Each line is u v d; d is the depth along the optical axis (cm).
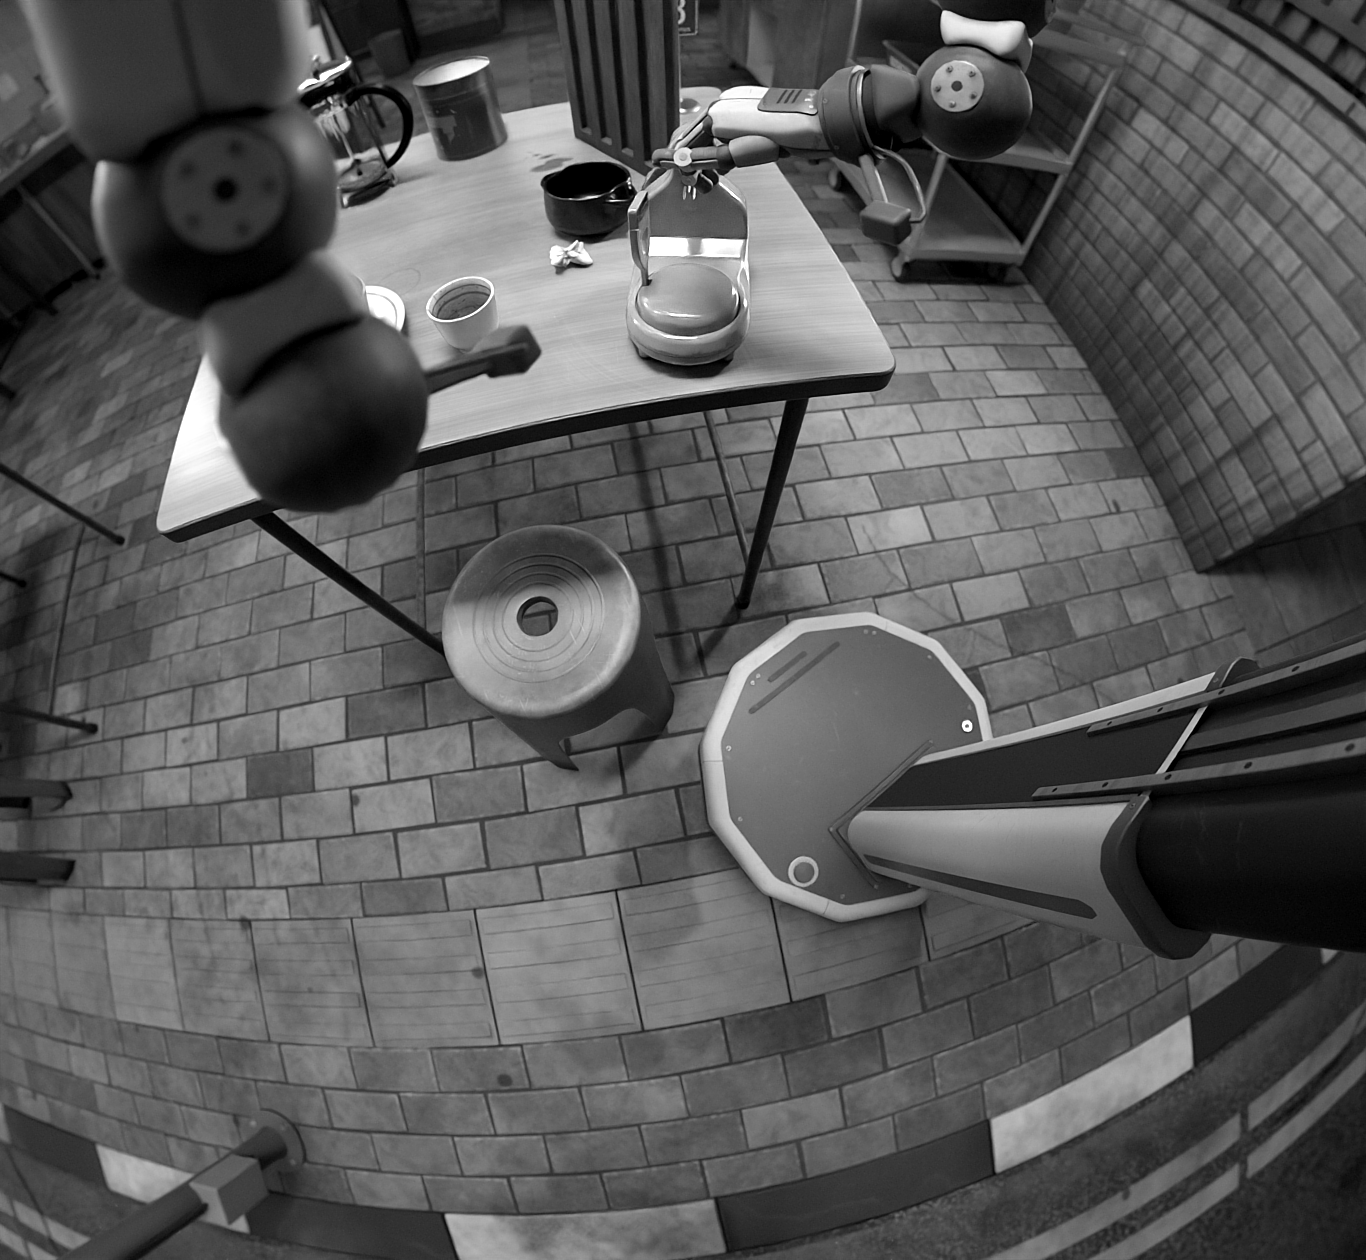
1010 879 37.0
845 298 50.7
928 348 144.1
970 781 55.0
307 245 10.9
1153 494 128.1
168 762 111.5
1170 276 100.4
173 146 6.9
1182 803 23.0
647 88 47.8
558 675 70.0
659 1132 86.3
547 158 62.2
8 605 129.2
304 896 102.0
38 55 174.4
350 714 114.9
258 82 7.2
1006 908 40.6
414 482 133.4
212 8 5.4
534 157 62.6
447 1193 80.8
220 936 98.1
